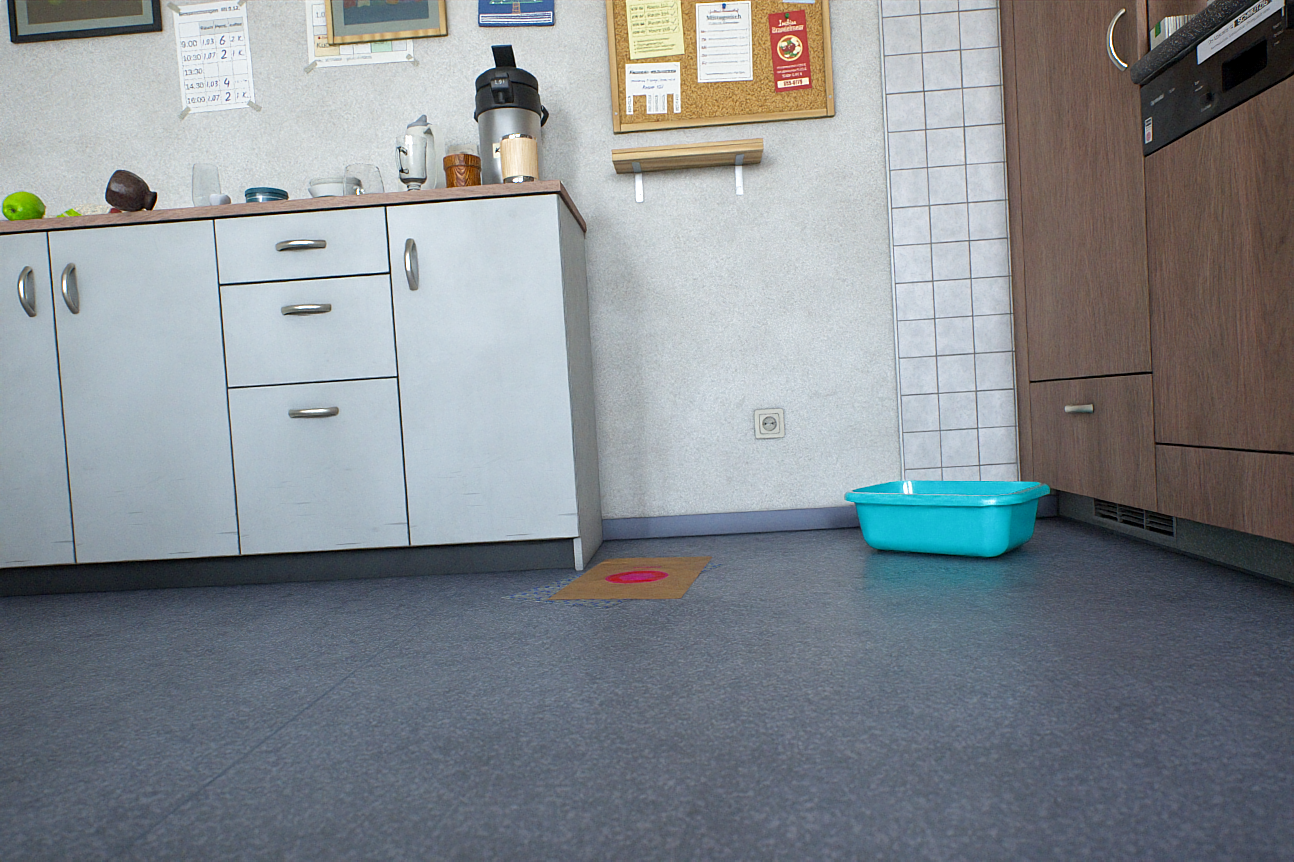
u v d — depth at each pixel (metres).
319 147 2.397
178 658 1.390
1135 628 1.233
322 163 2.398
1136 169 1.638
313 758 0.930
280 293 1.948
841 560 1.889
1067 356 1.988
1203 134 1.421
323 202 1.928
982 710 0.952
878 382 2.345
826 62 2.300
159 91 2.413
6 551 2.007
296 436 1.960
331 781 0.867
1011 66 2.220
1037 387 2.173
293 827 0.771
